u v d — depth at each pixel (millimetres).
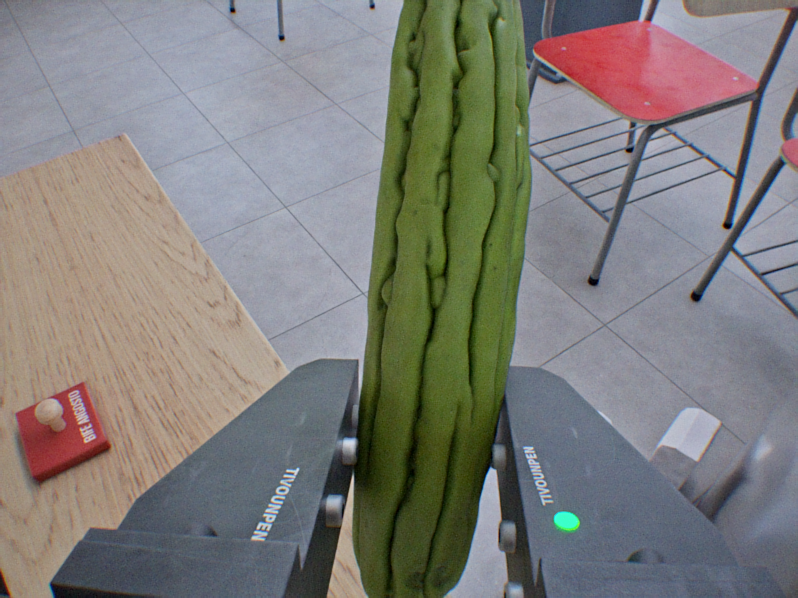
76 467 356
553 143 1930
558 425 134
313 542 105
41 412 348
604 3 2114
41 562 316
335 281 1526
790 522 769
